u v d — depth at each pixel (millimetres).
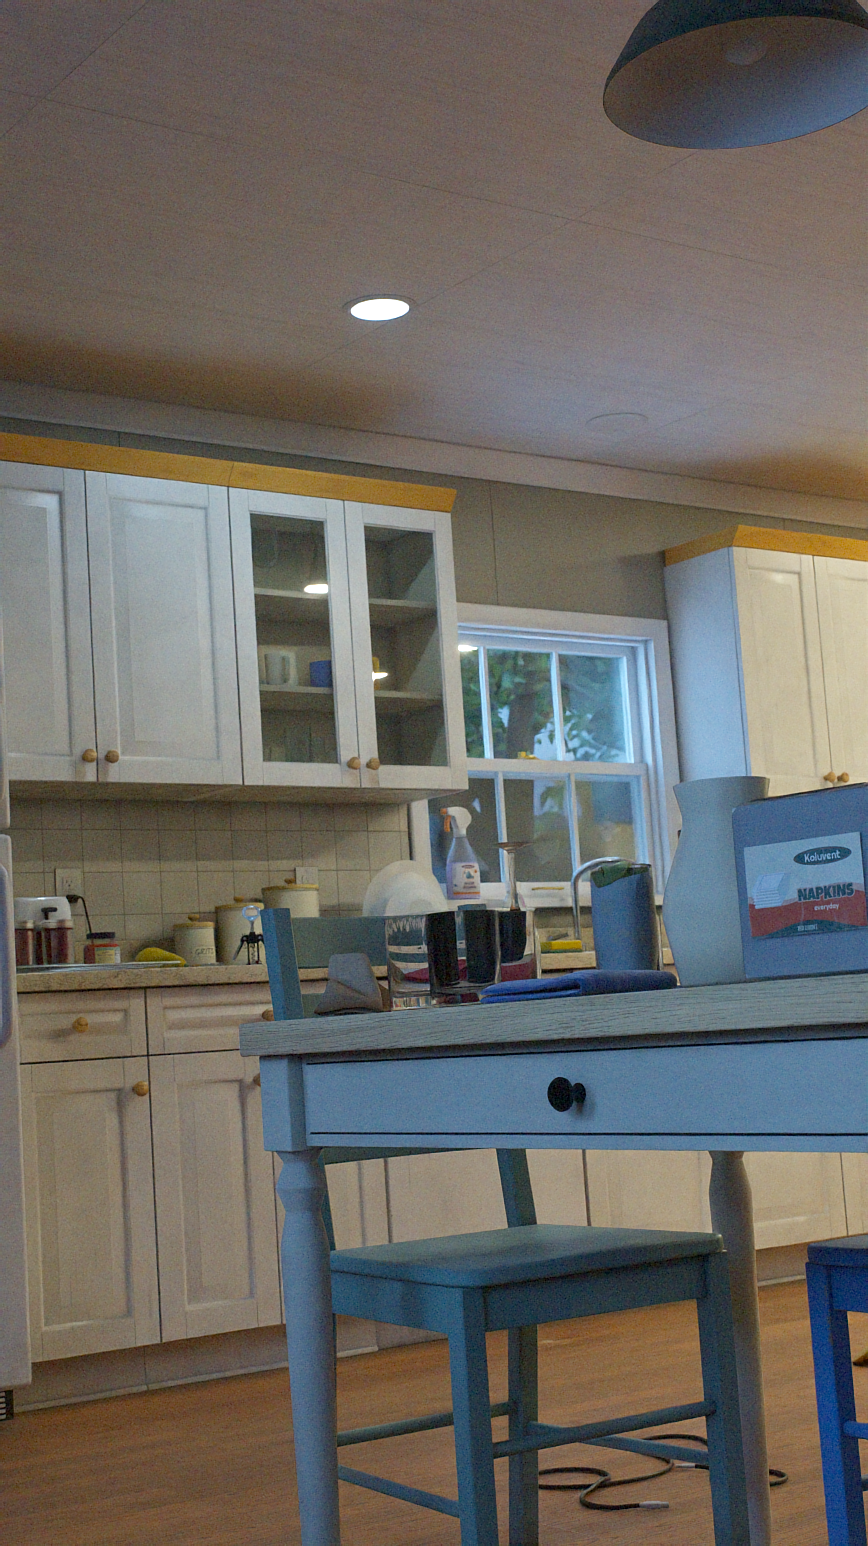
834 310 5076
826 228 4539
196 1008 4662
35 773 4827
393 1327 4953
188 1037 4632
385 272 4633
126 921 5248
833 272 4814
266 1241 4675
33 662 4864
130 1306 4466
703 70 2543
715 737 6306
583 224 4429
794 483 6718
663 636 6451
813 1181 5691
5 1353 4099
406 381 5415
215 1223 4608
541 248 4550
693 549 6403
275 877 5522
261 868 5501
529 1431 2946
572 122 3925
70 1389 4442
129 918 5255
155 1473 3647
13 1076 4188
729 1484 2626
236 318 4866
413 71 3675
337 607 5389
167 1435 4000
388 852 5746
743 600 6260
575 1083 2067
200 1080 4635
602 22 3540
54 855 5158
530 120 3904
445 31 3536
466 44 3587
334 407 5598
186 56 3566
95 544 5001
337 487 5422
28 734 4831
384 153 4009
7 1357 4100
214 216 4260
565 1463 3513
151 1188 4528
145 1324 4476
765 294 4932
